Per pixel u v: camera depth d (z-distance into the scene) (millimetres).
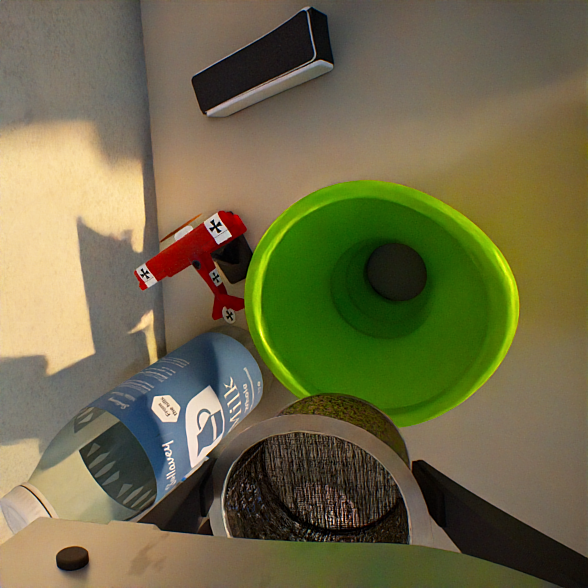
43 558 76
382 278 292
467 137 230
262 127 311
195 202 377
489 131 226
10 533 380
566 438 257
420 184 252
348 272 286
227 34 298
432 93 233
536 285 235
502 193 230
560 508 274
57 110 323
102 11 329
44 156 325
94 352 412
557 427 256
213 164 351
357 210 218
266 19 275
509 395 261
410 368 236
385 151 259
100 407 288
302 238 244
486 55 222
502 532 93
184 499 128
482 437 279
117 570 71
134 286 436
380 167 265
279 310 270
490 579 61
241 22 287
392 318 277
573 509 272
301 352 271
